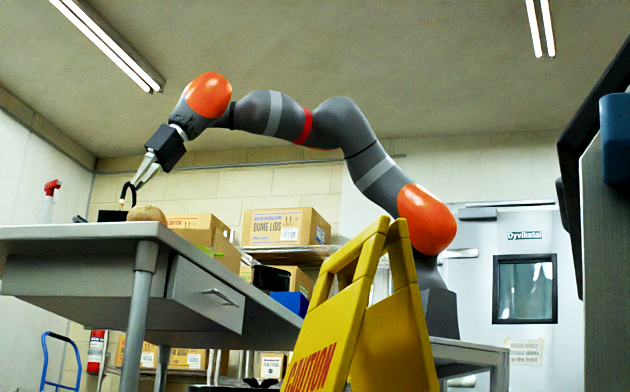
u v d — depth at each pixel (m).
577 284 1.494
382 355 0.922
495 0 3.924
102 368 5.042
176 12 4.247
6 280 2.144
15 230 2.039
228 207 5.707
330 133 2.497
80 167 6.012
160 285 1.991
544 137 5.168
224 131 5.596
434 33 4.251
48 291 2.089
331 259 1.011
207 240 2.978
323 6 4.101
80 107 5.402
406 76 4.700
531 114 5.006
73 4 4.086
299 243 4.960
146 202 5.935
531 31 4.057
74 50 4.690
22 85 5.153
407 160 5.410
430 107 5.034
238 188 5.735
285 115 2.454
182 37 4.480
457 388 4.693
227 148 5.863
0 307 5.107
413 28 4.223
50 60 4.820
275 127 2.459
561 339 4.604
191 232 3.000
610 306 0.859
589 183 0.913
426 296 2.338
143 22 4.359
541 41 4.134
